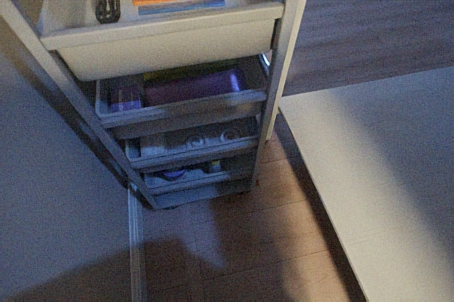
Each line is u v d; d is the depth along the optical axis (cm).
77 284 44.3
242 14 32.2
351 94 88.7
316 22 150.6
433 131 80.1
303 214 90.6
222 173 75.4
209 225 89.0
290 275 80.4
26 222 35.1
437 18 151.2
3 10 25.9
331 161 74.9
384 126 81.3
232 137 72.5
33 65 44.3
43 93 45.6
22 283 32.3
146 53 36.8
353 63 131.5
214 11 31.9
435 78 92.2
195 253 84.0
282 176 98.4
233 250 84.6
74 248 45.6
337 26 148.3
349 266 81.5
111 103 51.0
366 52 136.0
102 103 48.3
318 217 89.9
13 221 32.8
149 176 79.3
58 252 40.8
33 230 36.1
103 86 50.9
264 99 47.5
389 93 88.7
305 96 88.4
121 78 62.3
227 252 84.3
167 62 39.0
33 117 41.3
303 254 83.6
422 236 63.4
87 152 59.0
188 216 90.4
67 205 46.1
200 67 61.1
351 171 73.1
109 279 57.2
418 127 80.9
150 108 46.0
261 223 89.1
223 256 83.7
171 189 72.7
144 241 86.4
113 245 63.3
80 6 46.3
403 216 66.1
